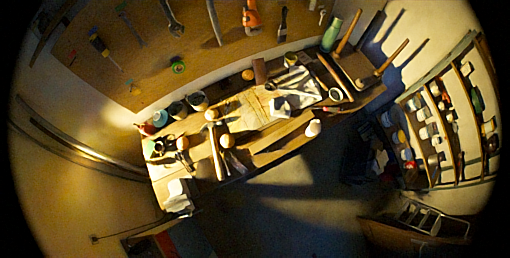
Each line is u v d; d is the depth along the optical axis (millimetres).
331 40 818
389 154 1338
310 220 1339
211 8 388
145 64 475
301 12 594
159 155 748
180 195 569
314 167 1522
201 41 537
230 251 1249
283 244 1264
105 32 250
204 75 784
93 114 490
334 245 1207
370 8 703
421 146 727
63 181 346
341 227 1276
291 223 1342
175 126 800
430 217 680
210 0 359
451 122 452
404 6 500
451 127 440
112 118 616
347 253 1142
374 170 981
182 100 852
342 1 607
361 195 1377
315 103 822
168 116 822
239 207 1417
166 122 810
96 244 361
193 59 603
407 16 537
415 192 1016
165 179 705
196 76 711
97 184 683
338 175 1477
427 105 730
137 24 315
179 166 728
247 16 473
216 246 1268
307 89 835
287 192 1452
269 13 544
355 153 1304
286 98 827
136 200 1068
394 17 671
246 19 483
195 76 707
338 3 619
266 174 1520
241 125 787
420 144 733
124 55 376
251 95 841
